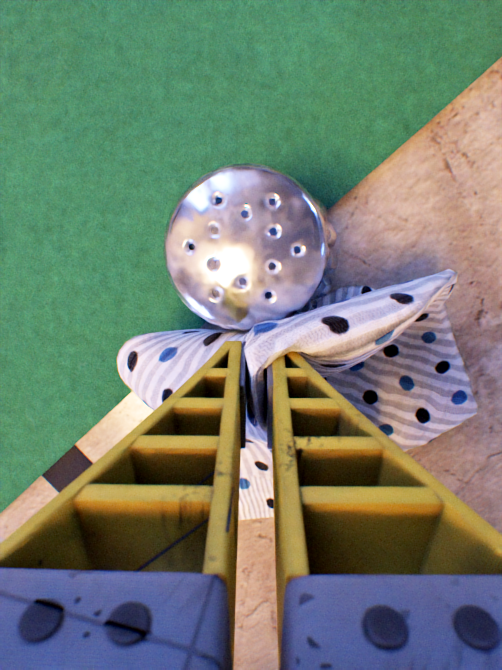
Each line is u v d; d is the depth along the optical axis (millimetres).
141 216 205
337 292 199
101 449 226
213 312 124
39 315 214
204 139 198
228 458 74
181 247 121
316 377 97
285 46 191
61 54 197
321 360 114
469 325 206
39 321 215
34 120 202
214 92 195
